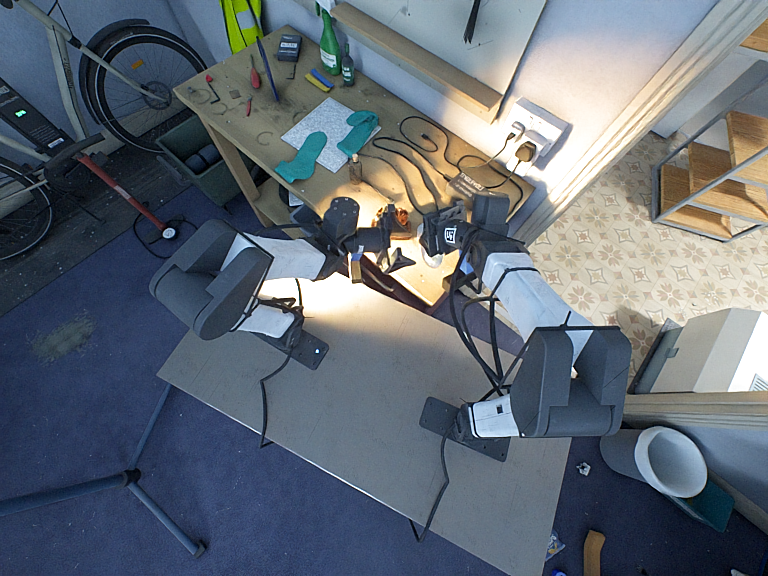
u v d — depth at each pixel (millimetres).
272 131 1009
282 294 772
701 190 1706
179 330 1636
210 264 377
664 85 597
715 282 1859
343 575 1287
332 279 791
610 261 1886
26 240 1713
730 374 1258
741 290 1846
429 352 732
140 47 1823
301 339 717
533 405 316
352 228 572
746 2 471
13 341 1584
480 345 743
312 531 1338
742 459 1184
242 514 1351
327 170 959
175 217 1871
